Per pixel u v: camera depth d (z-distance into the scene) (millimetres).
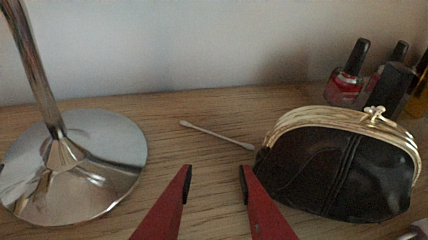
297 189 166
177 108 260
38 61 139
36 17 199
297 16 263
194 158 214
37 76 142
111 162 190
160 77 271
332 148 144
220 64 279
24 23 122
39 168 175
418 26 310
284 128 148
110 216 171
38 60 139
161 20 232
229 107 268
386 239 172
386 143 135
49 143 177
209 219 176
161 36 242
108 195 175
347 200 158
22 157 183
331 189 157
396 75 197
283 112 270
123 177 186
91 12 212
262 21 257
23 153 186
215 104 270
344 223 182
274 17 258
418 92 233
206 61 272
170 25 237
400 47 252
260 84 312
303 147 150
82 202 167
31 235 152
